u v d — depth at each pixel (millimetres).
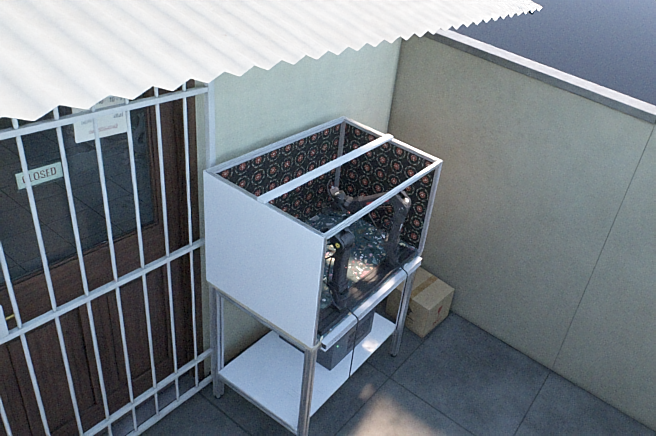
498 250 3471
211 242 2365
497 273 3538
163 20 1196
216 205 2251
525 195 3230
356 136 2960
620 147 2837
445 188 3521
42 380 2206
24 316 2020
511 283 3507
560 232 3193
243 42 1226
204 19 1256
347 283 2441
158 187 2302
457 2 2096
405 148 2805
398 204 2614
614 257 3069
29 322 1910
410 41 3279
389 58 3279
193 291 2552
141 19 1145
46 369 2201
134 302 2454
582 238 3132
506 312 3610
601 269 3137
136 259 2358
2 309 1937
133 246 2316
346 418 2960
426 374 3332
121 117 2045
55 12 1042
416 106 3419
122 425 2668
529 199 3226
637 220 2924
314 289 2133
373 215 3108
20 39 951
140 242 2173
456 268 3706
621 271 3076
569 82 2847
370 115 3356
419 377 3302
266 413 2692
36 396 2053
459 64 3160
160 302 2601
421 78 3328
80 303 2041
